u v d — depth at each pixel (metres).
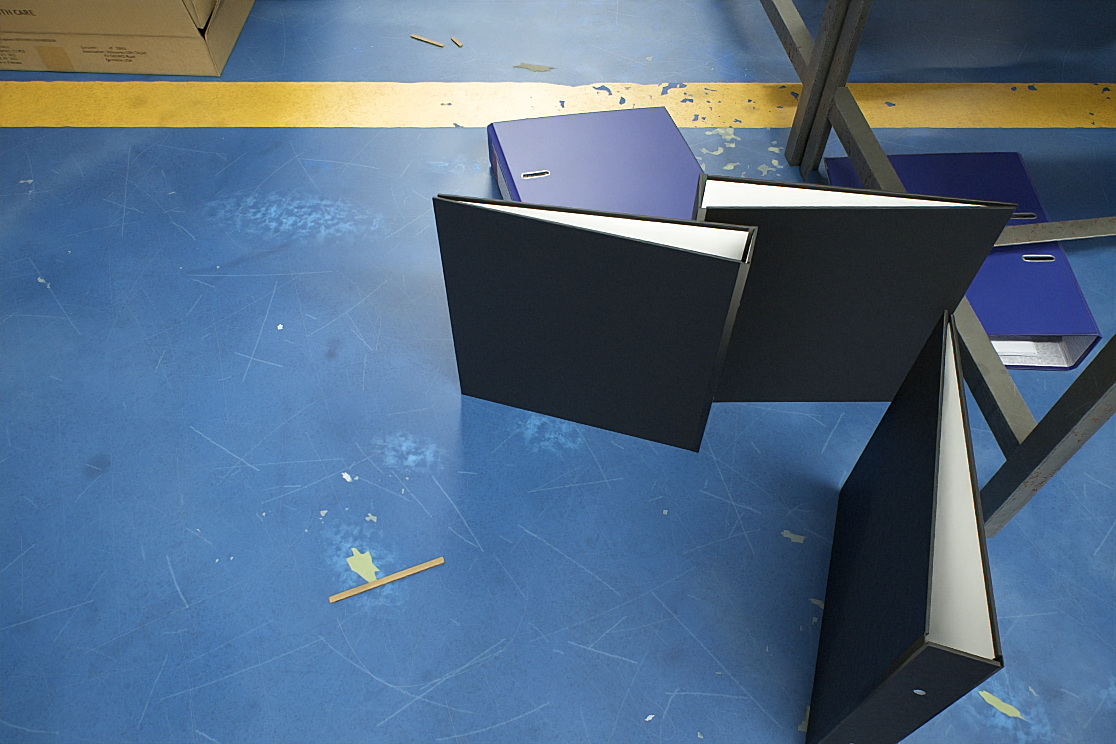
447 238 0.822
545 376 0.960
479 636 0.862
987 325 1.031
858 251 0.829
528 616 0.875
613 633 0.866
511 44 1.496
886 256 0.835
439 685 0.833
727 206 0.782
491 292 0.869
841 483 0.974
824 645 0.832
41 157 1.299
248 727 0.807
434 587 0.893
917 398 0.722
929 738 0.809
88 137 1.329
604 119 1.269
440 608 0.879
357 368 1.064
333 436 1.004
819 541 0.930
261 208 1.237
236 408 1.026
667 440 0.993
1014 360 1.080
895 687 0.606
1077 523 0.947
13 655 0.845
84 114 1.362
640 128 1.263
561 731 0.808
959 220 0.797
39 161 1.293
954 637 0.606
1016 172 1.192
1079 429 0.751
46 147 1.313
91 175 1.275
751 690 0.833
